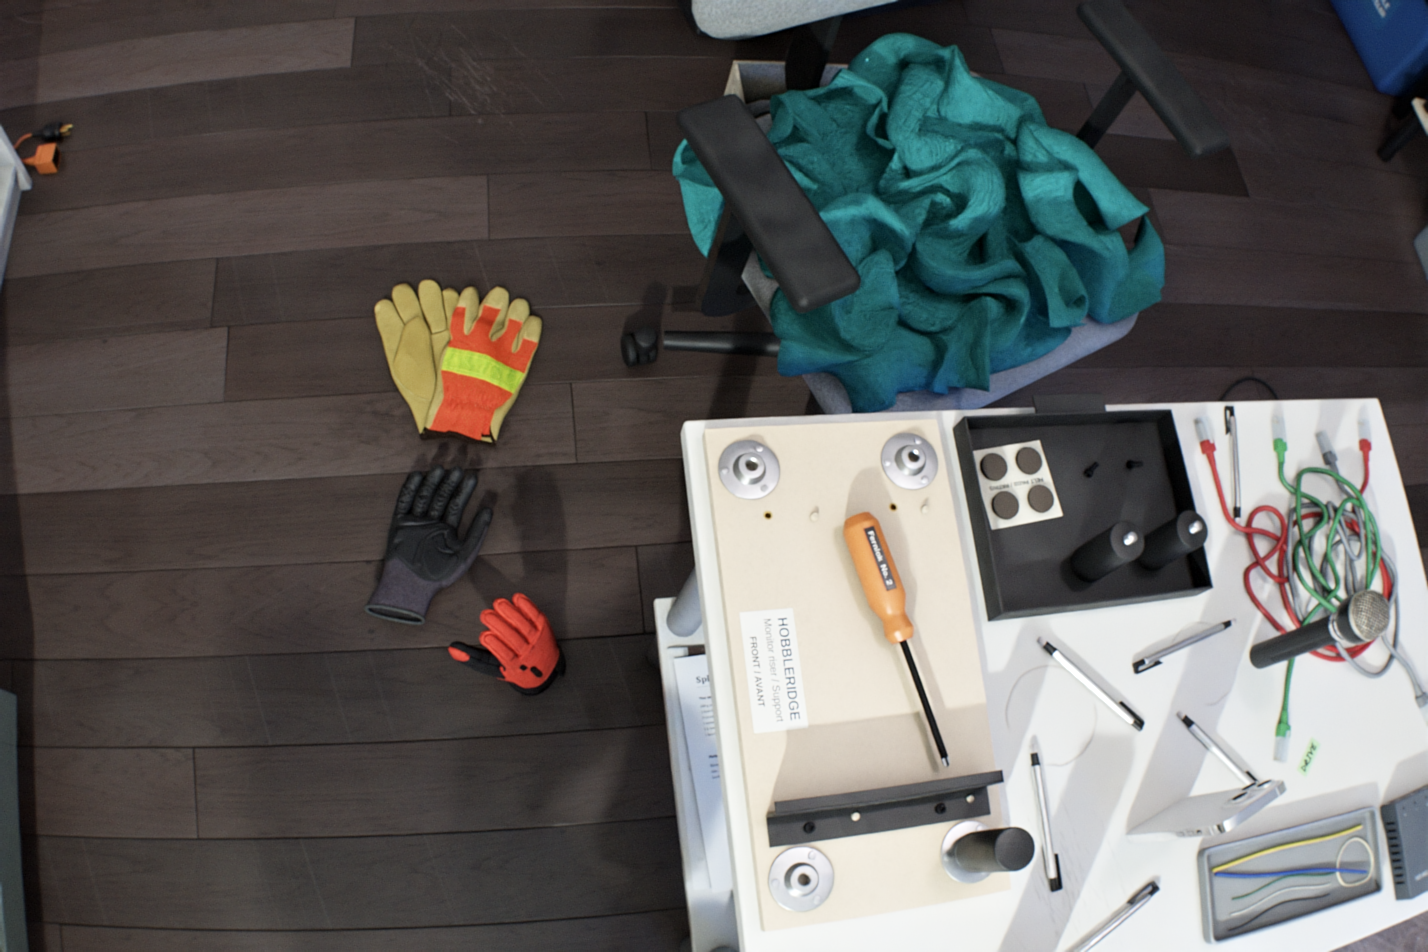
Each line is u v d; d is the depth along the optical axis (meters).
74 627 1.390
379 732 1.417
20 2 1.744
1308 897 0.800
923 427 0.881
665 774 1.456
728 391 1.662
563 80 1.823
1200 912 0.789
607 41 1.868
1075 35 2.069
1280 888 0.800
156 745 1.357
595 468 1.590
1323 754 0.852
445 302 1.632
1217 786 0.828
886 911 0.745
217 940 1.280
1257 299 1.902
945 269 1.141
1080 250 1.199
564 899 1.378
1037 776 0.803
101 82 1.701
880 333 1.111
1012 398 1.734
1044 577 0.867
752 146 1.009
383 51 1.796
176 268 1.600
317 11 1.811
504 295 1.649
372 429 1.560
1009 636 0.848
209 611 1.433
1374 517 0.946
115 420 1.502
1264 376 1.841
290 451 1.529
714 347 1.569
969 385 1.152
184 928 1.278
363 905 1.333
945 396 1.182
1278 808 0.829
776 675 0.794
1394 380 1.904
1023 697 0.832
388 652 1.455
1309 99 2.153
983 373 1.134
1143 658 0.853
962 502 0.881
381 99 1.759
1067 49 2.048
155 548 1.449
